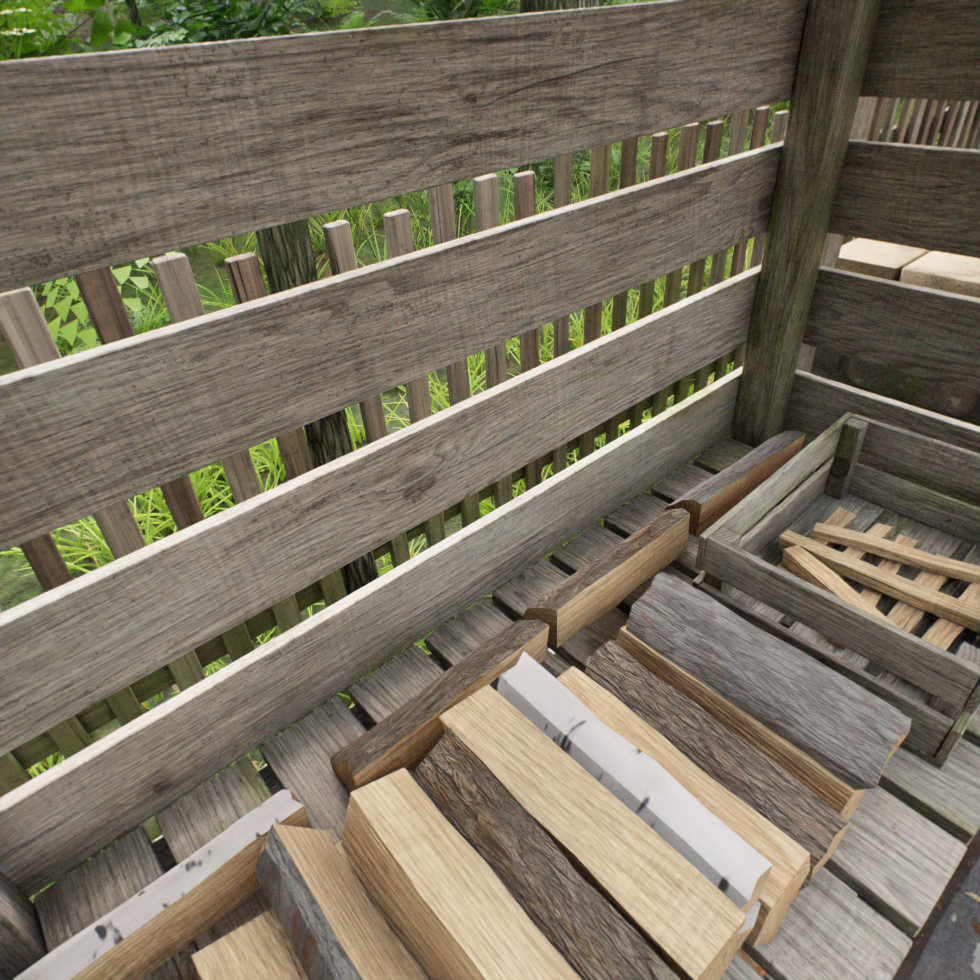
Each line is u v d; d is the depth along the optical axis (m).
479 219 1.266
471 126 0.561
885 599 0.797
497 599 0.854
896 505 0.917
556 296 0.714
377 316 0.578
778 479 0.810
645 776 0.513
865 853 0.576
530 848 0.481
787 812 0.551
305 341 0.543
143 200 0.427
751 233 0.914
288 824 0.576
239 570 0.594
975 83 0.746
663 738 0.615
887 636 0.613
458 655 0.781
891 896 0.549
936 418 0.927
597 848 0.473
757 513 0.807
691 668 0.660
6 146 0.373
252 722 0.682
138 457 0.494
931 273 1.020
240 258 1.013
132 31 3.334
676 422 0.996
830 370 1.228
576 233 0.694
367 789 0.520
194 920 0.546
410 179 0.544
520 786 0.514
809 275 0.947
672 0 0.650
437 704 0.659
